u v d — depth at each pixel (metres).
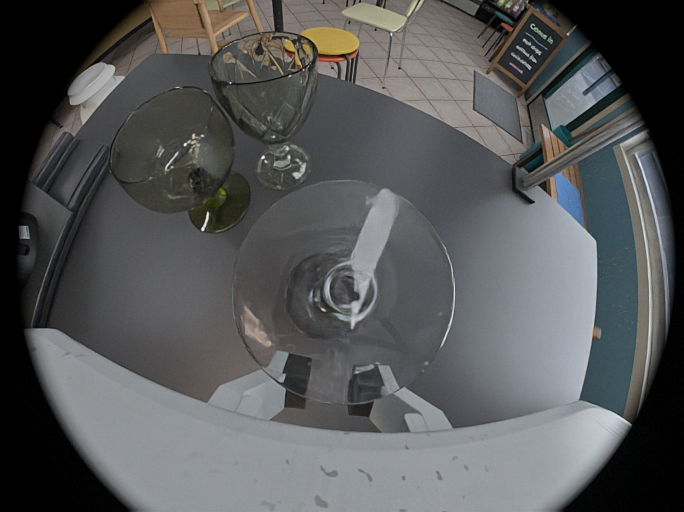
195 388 0.209
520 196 0.333
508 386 0.264
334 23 1.475
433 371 0.254
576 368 0.291
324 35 0.732
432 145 0.319
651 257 0.481
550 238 0.330
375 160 0.296
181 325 0.221
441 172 0.310
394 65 1.408
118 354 0.196
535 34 1.061
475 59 1.699
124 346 0.200
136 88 0.269
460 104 1.419
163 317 0.219
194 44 1.226
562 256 0.329
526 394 0.266
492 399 0.257
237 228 0.253
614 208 0.680
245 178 0.266
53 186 0.209
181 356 0.214
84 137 0.235
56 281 0.187
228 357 0.224
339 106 0.309
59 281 0.190
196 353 0.218
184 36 0.566
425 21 1.766
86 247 0.210
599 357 0.578
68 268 0.197
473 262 0.290
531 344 0.282
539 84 1.461
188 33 0.562
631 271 0.541
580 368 0.293
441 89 1.424
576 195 0.846
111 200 0.229
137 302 0.215
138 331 0.208
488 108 1.477
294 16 1.447
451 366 0.258
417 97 1.350
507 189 0.330
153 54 0.292
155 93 0.273
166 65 0.289
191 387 0.209
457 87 1.474
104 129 0.245
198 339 0.222
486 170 0.329
